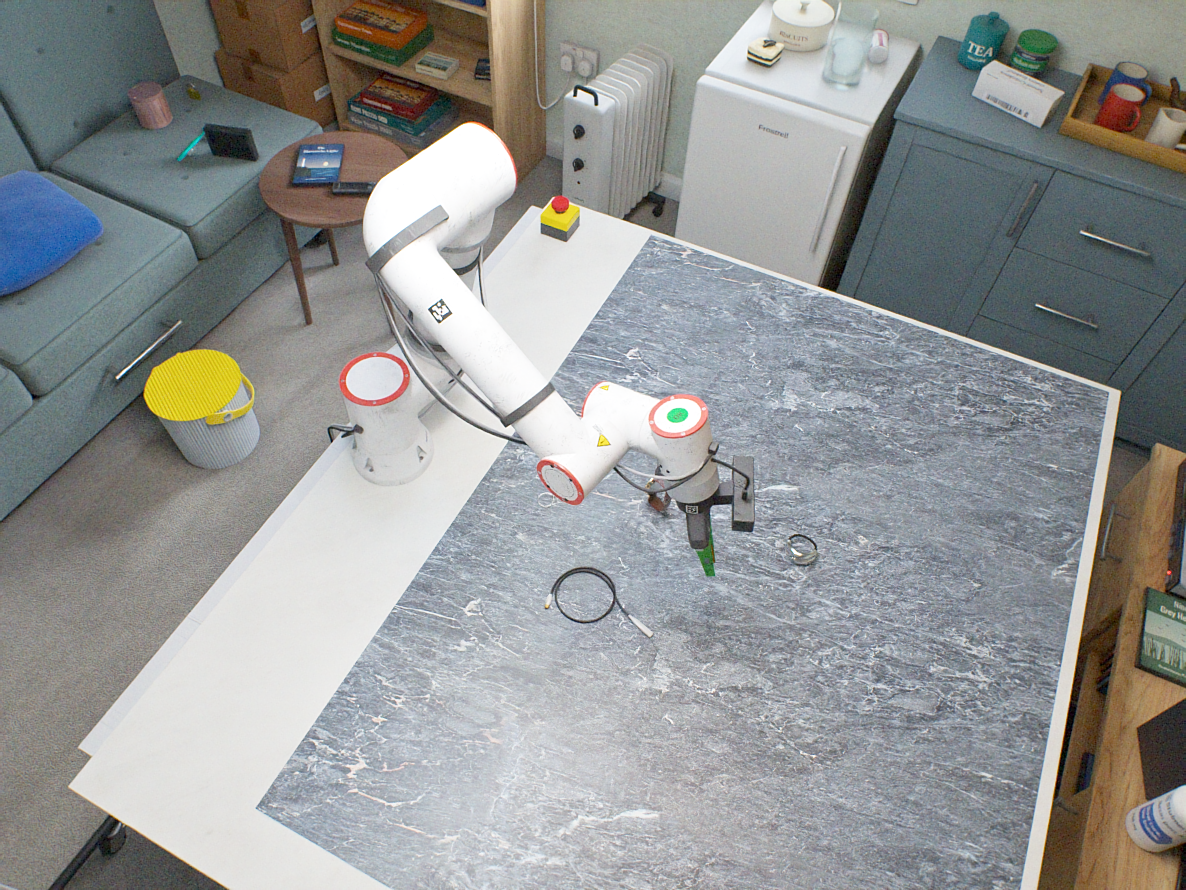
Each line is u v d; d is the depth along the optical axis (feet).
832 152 7.485
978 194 7.552
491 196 3.842
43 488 8.240
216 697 4.386
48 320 7.605
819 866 3.983
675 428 3.726
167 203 8.572
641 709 4.400
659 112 9.714
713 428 5.468
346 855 3.965
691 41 9.379
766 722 4.374
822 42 7.937
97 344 7.945
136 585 7.667
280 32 10.327
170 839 3.987
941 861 4.006
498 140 3.828
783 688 4.481
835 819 4.107
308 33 10.768
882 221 8.201
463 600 4.733
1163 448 6.546
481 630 4.632
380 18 10.151
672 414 3.786
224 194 8.686
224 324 9.545
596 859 3.981
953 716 4.413
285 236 8.611
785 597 4.787
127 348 8.282
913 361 5.843
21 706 7.007
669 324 5.992
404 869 3.937
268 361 9.242
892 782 4.213
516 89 10.060
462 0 9.079
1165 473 6.408
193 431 7.899
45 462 7.956
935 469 5.321
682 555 4.928
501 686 4.454
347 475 5.198
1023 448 5.432
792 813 4.119
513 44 9.593
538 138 11.070
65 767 6.735
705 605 4.748
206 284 8.873
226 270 9.049
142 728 4.284
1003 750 4.315
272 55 10.617
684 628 4.666
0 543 7.881
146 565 7.786
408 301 3.668
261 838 4.001
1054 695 4.489
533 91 10.444
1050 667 4.579
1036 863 4.010
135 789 4.113
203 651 4.528
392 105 10.790
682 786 4.181
